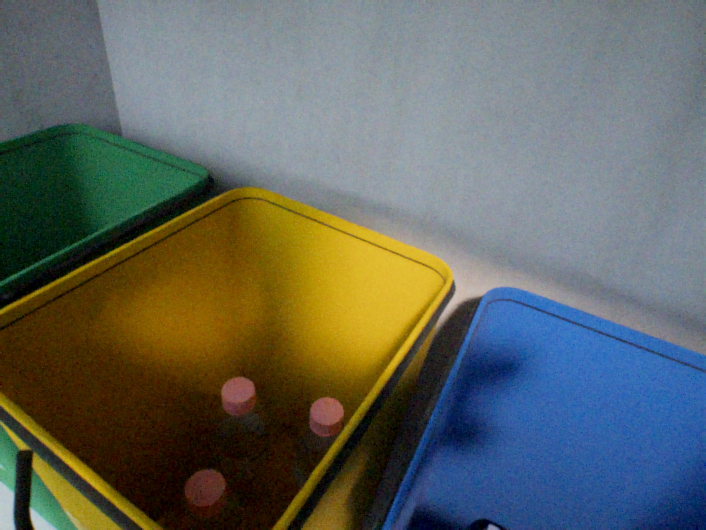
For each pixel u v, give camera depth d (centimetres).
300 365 59.2
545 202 41.4
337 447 25.0
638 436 39.8
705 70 31.1
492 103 39.4
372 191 50.2
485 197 44.1
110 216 64.4
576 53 34.5
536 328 39.3
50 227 60.0
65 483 28.3
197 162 61.7
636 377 37.1
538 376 41.6
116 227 40.2
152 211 43.4
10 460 41.5
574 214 40.7
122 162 57.2
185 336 48.8
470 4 36.4
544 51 35.5
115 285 38.1
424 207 47.9
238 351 59.5
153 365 45.9
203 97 55.4
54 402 36.7
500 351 42.2
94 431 41.8
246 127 54.4
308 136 50.7
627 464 41.8
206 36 50.7
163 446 52.2
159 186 56.0
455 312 52.8
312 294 51.6
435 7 37.8
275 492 61.5
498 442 48.0
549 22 34.4
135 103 62.0
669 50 31.6
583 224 40.7
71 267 37.1
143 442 48.8
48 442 23.5
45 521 55.7
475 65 38.6
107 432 43.4
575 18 33.4
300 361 58.8
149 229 44.0
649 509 43.0
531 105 38.0
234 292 53.9
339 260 47.1
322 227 46.2
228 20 48.2
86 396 39.5
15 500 27.7
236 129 55.4
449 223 47.4
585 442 42.8
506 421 46.1
